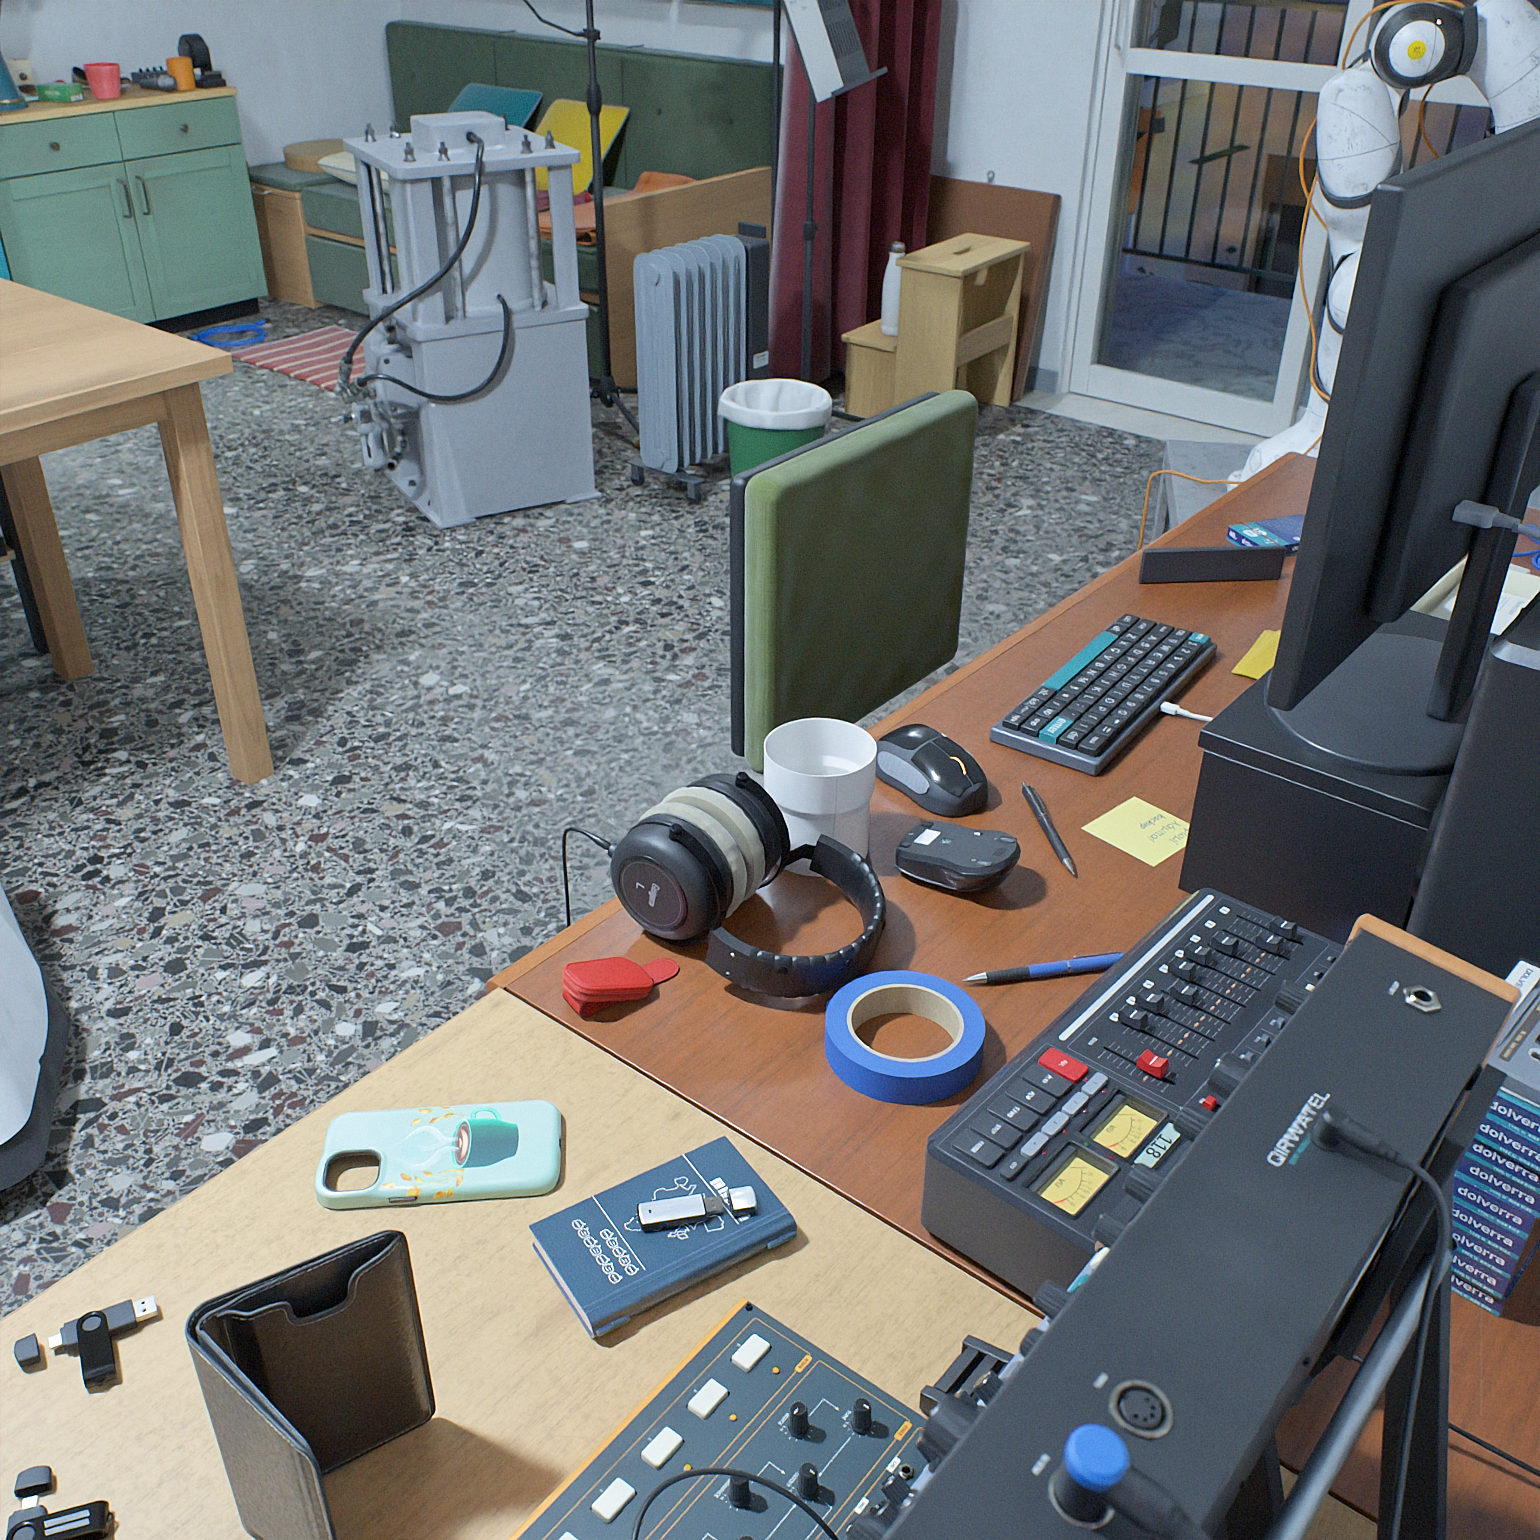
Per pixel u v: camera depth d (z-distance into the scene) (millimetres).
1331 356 2272
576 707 3006
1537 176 980
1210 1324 456
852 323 4544
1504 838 958
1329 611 951
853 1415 772
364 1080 1045
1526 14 2005
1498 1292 873
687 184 4626
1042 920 1204
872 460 1638
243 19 5361
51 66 4916
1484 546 1076
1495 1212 855
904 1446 767
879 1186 967
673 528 3777
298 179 5309
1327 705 1174
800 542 1588
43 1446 808
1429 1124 530
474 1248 922
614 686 3080
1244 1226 487
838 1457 762
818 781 1199
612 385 4317
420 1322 781
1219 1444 424
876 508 1679
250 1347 716
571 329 3692
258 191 5394
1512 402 1027
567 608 3386
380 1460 802
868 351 4376
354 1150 973
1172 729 1461
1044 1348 444
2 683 3073
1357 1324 602
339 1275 737
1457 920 1002
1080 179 4363
